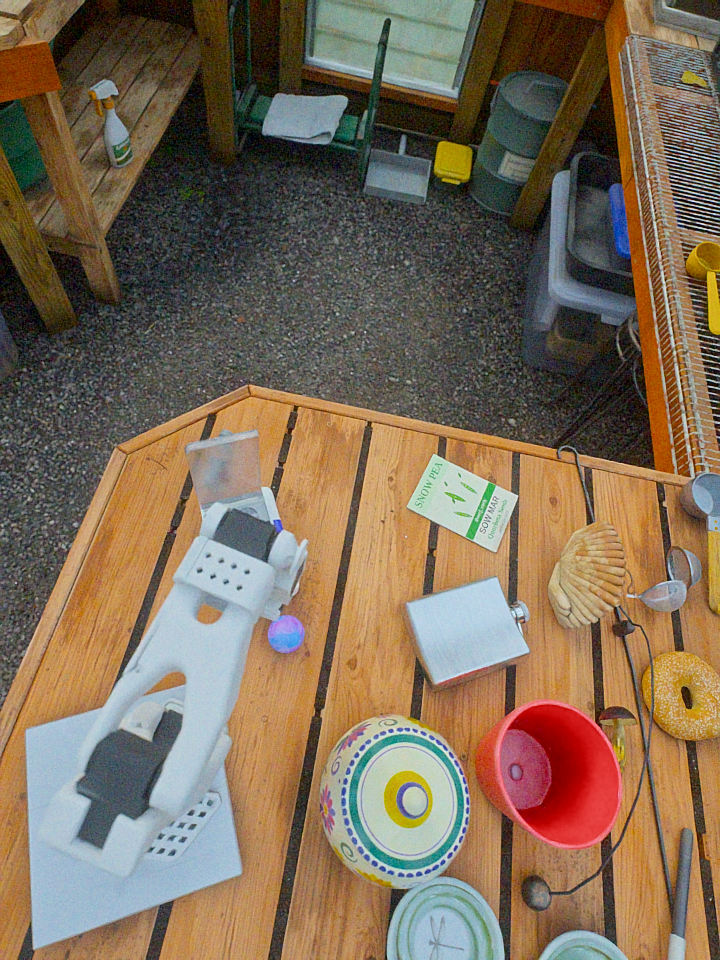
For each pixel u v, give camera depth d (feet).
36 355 5.349
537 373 6.035
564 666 1.915
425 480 2.175
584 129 7.504
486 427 5.605
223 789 1.575
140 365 5.452
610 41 4.713
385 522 2.084
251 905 1.506
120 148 5.398
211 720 0.933
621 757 1.747
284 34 6.860
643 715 1.871
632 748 1.817
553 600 1.957
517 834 1.663
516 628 1.874
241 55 7.412
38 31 3.709
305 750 1.698
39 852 1.459
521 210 6.859
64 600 1.815
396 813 1.346
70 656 1.737
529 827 1.397
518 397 5.848
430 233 6.890
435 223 6.975
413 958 1.473
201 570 1.036
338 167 7.284
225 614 1.023
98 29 6.643
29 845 1.465
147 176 6.742
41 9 3.694
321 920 1.511
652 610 2.051
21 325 5.498
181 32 6.835
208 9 5.547
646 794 1.758
